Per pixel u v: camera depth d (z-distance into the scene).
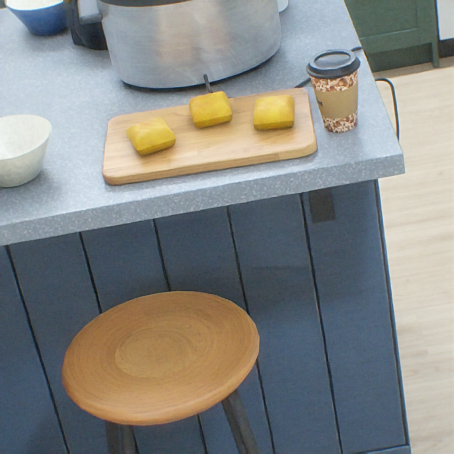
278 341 2.497
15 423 2.554
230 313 2.182
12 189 2.106
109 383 2.078
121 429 2.071
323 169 2.007
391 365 2.545
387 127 2.076
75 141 2.212
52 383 2.510
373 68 4.303
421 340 3.089
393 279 3.315
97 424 2.570
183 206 2.024
